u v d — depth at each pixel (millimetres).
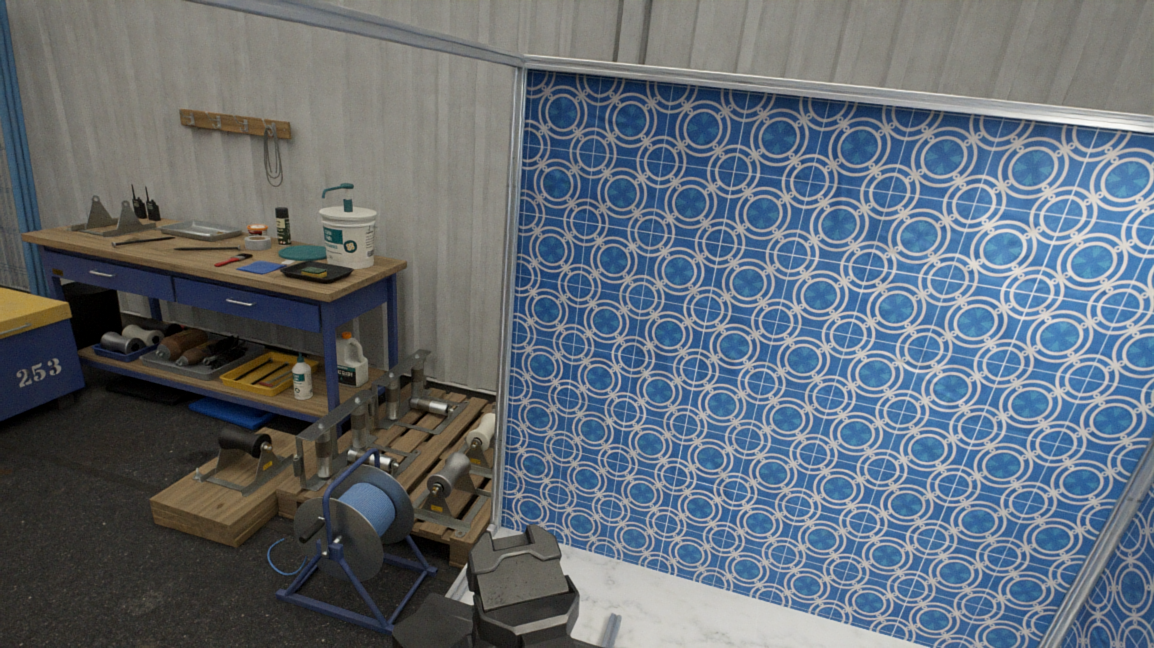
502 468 1243
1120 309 839
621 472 1172
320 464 2494
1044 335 878
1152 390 862
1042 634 1041
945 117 820
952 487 996
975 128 814
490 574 595
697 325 1024
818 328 968
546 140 987
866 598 1115
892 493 1030
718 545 1167
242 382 2985
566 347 1110
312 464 2622
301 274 2667
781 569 1146
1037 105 770
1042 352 887
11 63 3286
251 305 2691
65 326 2986
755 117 887
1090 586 968
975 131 816
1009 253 855
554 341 1113
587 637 1061
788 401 1025
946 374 937
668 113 920
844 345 966
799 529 1105
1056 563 991
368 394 2747
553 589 597
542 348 1126
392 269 3018
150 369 3111
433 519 2367
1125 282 826
